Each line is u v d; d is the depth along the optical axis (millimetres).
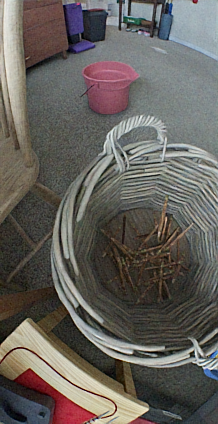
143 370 537
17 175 309
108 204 528
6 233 725
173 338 308
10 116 252
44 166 837
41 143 888
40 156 858
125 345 238
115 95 818
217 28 1030
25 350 223
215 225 492
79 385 204
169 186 523
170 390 488
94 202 455
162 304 560
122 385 263
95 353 567
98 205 475
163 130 325
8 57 121
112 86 745
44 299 441
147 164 434
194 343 240
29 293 360
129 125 290
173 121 952
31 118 964
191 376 509
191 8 951
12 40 102
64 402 186
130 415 176
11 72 140
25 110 205
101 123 932
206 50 1461
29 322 246
